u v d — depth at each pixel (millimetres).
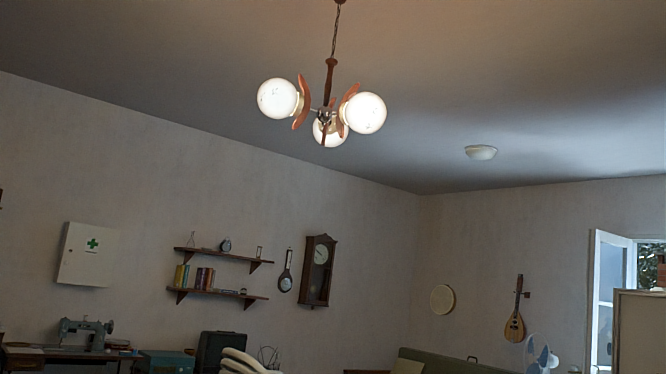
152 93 3981
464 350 5515
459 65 2867
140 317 4387
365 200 5962
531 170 4743
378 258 6016
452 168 5026
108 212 4295
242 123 4450
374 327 5906
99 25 2946
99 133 4297
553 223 5021
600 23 2295
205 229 4787
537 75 2866
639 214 4421
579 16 2263
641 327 3663
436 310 5817
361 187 5940
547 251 5009
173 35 2952
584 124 3484
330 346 5526
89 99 4270
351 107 1985
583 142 3833
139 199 4452
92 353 3802
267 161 5229
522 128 3707
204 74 3468
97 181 4261
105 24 2924
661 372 3511
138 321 4375
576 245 4796
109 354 3820
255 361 3005
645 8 2147
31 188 3976
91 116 4270
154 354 4126
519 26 2402
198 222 4751
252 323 5002
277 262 5214
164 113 4452
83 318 3909
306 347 5346
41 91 4064
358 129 2008
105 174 4302
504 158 4482
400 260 6222
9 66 3795
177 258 4611
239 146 5055
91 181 4234
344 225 5754
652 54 2496
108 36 3075
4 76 3923
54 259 4034
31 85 4026
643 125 3371
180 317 4590
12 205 3894
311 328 5399
